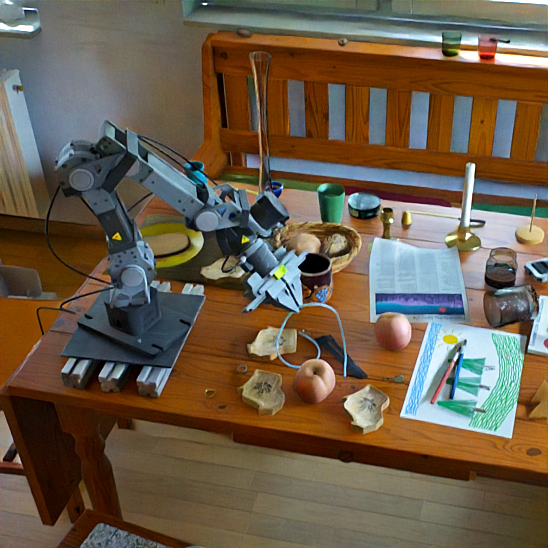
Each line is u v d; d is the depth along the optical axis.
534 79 2.502
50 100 3.020
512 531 2.240
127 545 1.668
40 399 1.631
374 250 1.965
